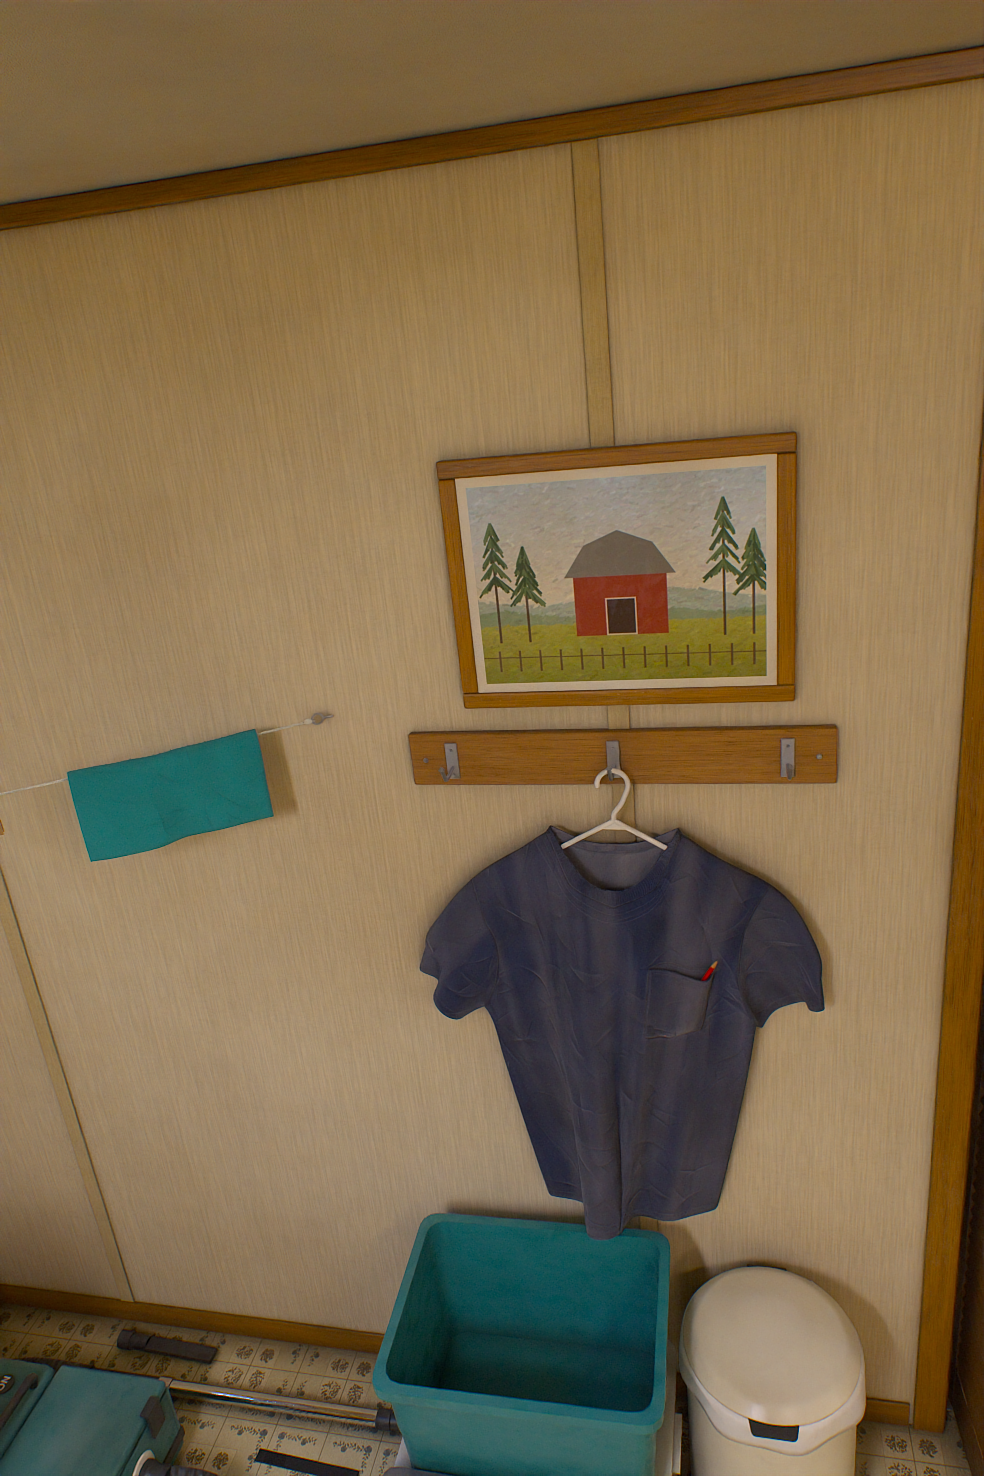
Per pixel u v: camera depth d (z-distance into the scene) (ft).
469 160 4.273
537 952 5.480
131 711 5.667
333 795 5.587
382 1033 6.141
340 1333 7.220
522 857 5.280
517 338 4.496
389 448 4.802
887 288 4.119
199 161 4.249
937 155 3.917
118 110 3.355
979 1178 5.658
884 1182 5.756
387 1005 6.053
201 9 2.533
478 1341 6.248
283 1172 6.770
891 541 4.475
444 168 4.305
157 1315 7.593
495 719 5.206
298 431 4.866
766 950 5.281
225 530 5.139
